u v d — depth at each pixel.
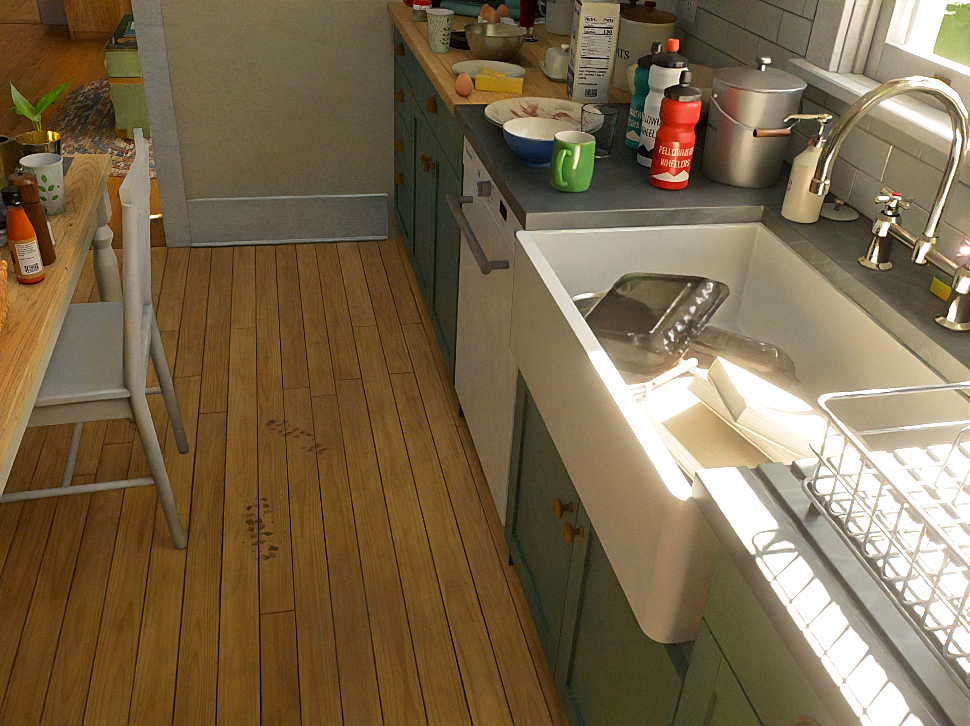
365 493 2.305
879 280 1.426
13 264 1.570
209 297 3.149
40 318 1.488
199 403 2.619
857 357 1.425
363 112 3.384
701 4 2.224
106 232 2.204
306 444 2.465
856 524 0.918
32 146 1.841
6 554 2.051
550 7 2.854
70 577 2.003
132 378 1.832
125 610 1.932
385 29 3.245
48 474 2.296
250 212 3.471
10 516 2.157
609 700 1.424
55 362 1.913
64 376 1.870
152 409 2.562
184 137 3.286
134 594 1.972
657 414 1.276
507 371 1.907
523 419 1.813
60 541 2.096
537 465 1.752
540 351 1.489
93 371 1.893
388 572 2.072
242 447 2.437
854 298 1.434
